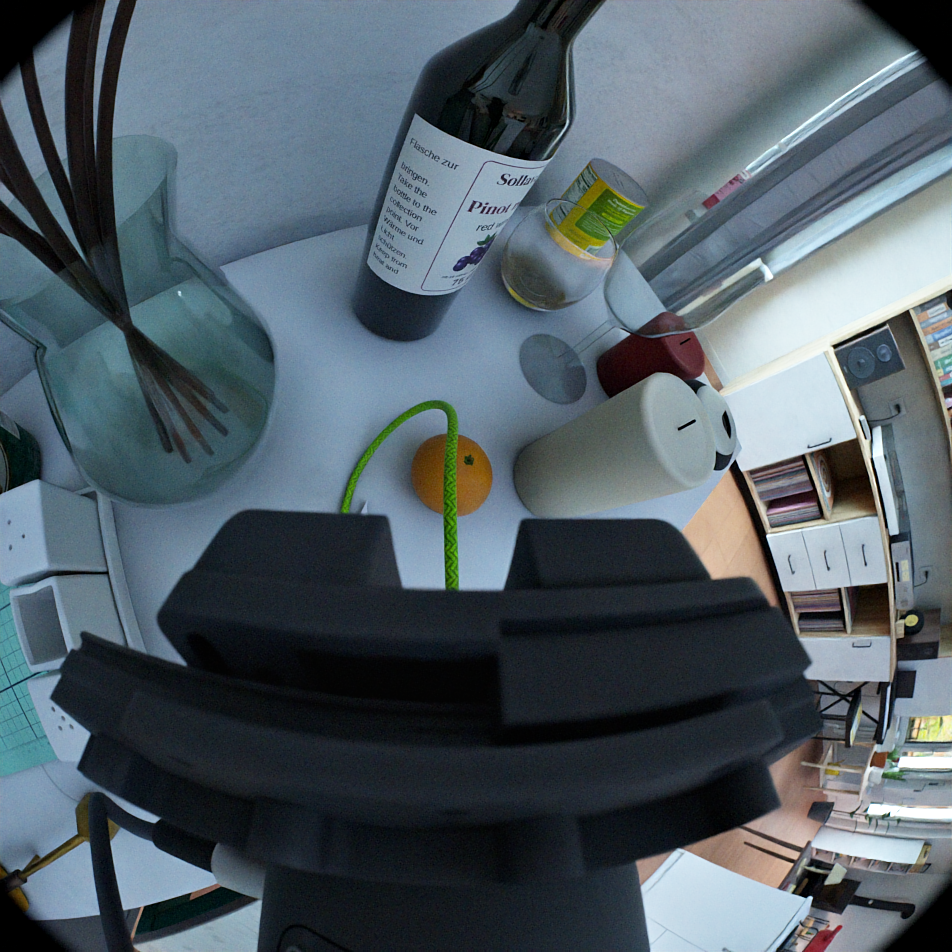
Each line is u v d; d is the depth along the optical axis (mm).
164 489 183
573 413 316
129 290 188
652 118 278
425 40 127
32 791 71
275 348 228
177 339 200
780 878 1580
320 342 242
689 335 288
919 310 669
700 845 1208
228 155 148
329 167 212
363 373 250
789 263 1152
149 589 167
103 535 149
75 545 121
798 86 189
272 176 189
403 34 116
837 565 1317
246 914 116
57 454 150
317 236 257
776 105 247
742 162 433
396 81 156
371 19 96
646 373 291
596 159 287
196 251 207
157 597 169
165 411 141
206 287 213
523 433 290
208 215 185
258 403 218
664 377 178
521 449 287
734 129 318
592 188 289
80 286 59
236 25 61
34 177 52
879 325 970
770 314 1460
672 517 341
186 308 205
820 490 1318
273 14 65
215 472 199
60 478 149
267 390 222
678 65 184
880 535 1067
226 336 215
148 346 107
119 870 84
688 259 460
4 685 90
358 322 256
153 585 169
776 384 1292
